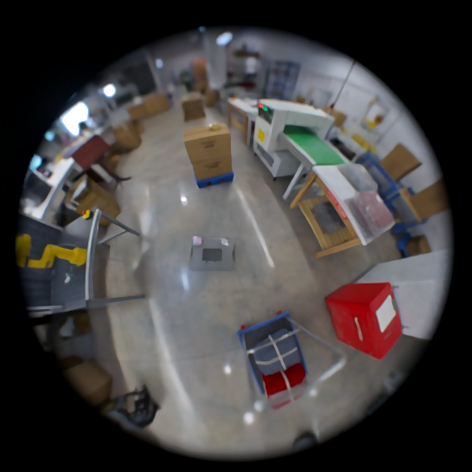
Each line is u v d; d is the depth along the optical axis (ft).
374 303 1.890
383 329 1.613
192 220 4.844
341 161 3.219
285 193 4.980
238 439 1.721
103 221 4.498
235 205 5.088
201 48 11.109
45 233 1.641
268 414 2.213
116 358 2.761
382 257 4.234
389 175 3.945
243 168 5.965
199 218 4.873
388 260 4.163
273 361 2.196
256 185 5.513
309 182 3.435
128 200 5.373
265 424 2.018
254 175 5.769
